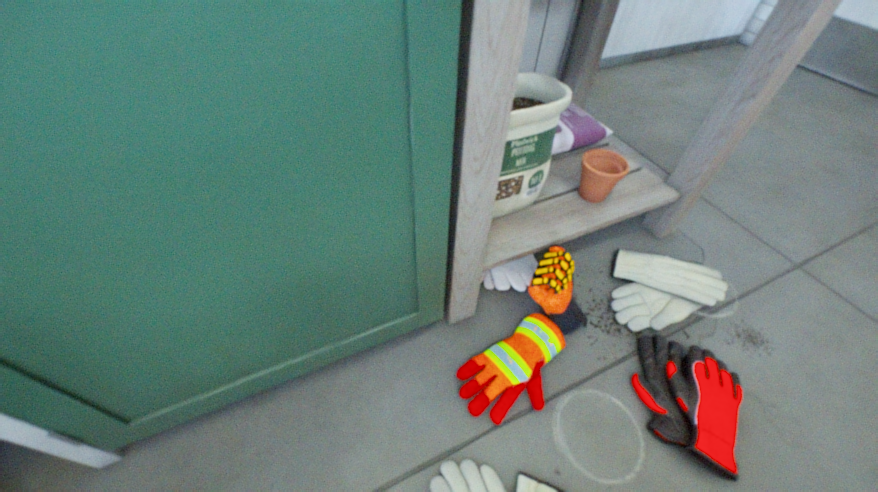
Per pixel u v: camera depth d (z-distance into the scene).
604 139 1.118
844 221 1.156
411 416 0.712
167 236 0.379
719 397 0.716
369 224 0.495
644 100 1.657
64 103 0.271
